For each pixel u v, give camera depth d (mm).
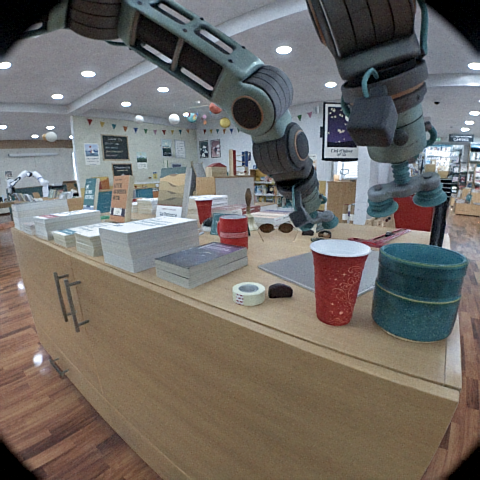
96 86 4783
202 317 428
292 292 455
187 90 5497
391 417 270
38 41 2718
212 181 3949
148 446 748
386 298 332
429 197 248
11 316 1931
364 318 384
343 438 314
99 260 686
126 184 1194
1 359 1416
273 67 338
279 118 352
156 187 8352
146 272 593
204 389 475
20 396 1158
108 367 771
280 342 342
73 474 815
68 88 4685
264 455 418
